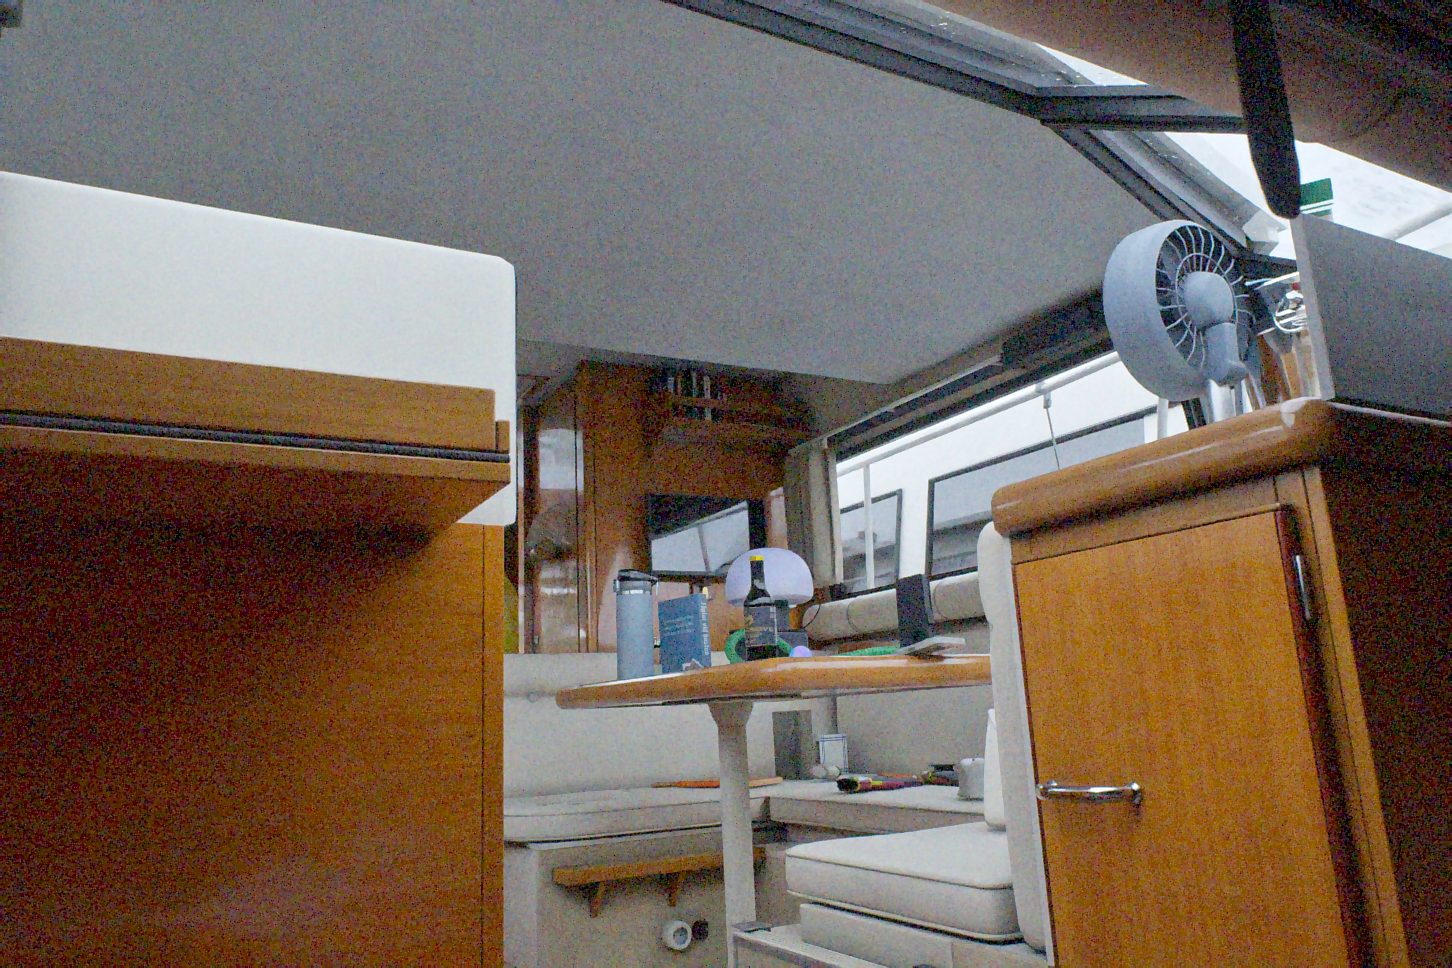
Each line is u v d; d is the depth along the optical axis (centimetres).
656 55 151.9
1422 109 72.5
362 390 63.6
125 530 73.2
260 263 85.3
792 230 211.2
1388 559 85.2
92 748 69.5
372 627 79.7
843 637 357.2
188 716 72.6
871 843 148.1
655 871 237.4
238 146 171.7
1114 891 95.9
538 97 161.2
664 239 213.2
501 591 85.2
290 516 73.5
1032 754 105.8
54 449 55.2
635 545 337.5
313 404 62.1
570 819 238.5
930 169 188.4
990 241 220.1
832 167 186.3
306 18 140.8
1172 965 90.1
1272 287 113.8
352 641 78.8
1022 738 112.4
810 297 248.2
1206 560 89.7
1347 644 80.5
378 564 81.0
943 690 297.0
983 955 113.9
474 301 93.5
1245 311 112.5
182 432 58.3
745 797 212.6
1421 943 76.3
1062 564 104.0
